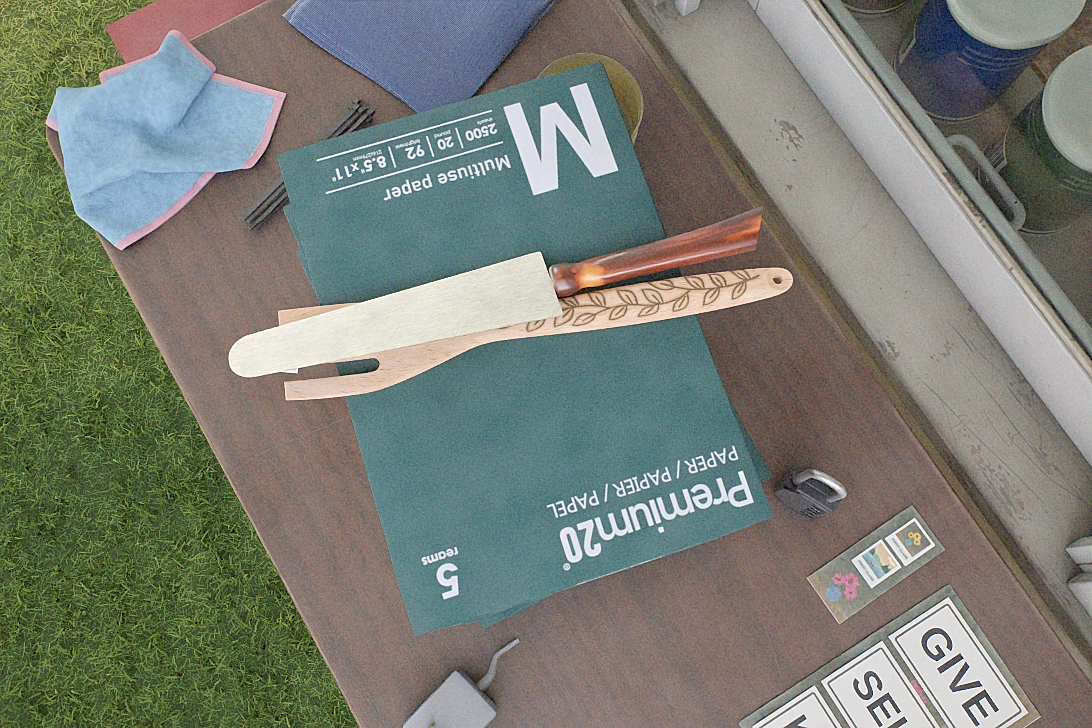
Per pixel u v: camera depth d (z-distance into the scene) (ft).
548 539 1.818
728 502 1.836
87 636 4.831
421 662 2.524
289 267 2.771
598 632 2.544
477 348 1.902
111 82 2.747
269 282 2.761
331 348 1.828
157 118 2.813
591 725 2.491
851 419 2.680
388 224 1.962
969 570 2.587
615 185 1.984
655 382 1.888
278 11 2.961
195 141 2.837
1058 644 2.545
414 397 1.879
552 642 2.537
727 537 2.603
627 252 1.899
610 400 1.880
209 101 2.881
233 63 2.919
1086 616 2.658
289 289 2.756
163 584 4.882
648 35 3.131
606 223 1.964
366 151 1.998
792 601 2.566
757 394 2.694
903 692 2.506
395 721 2.490
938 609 2.555
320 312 1.888
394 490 1.837
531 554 1.811
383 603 2.558
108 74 2.900
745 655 2.533
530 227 1.962
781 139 2.981
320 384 1.853
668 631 2.546
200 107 2.876
